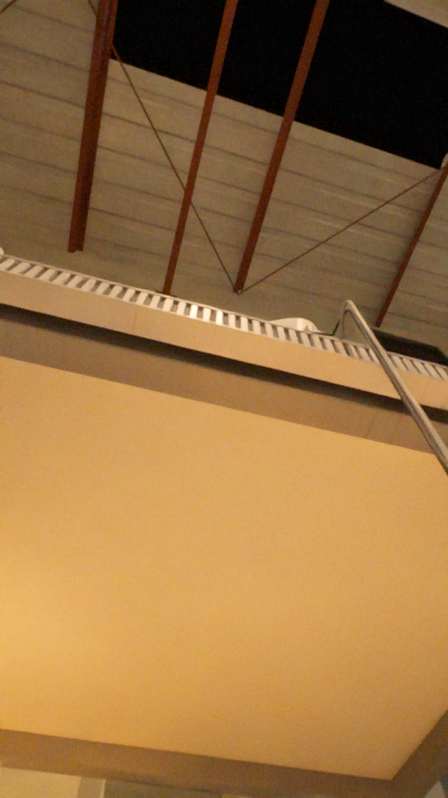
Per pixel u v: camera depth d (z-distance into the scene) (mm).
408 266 5027
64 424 550
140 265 4698
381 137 4450
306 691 788
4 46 3780
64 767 816
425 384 500
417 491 600
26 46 3781
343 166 4477
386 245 4883
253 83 4114
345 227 4569
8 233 4418
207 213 4554
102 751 837
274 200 4567
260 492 598
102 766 819
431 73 4231
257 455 573
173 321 465
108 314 462
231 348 479
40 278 452
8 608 690
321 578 668
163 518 616
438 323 5381
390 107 4339
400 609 699
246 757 878
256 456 573
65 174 4259
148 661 748
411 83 4253
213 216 4573
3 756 798
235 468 581
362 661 753
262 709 810
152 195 4420
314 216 4680
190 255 4706
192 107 4124
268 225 4654
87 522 618
